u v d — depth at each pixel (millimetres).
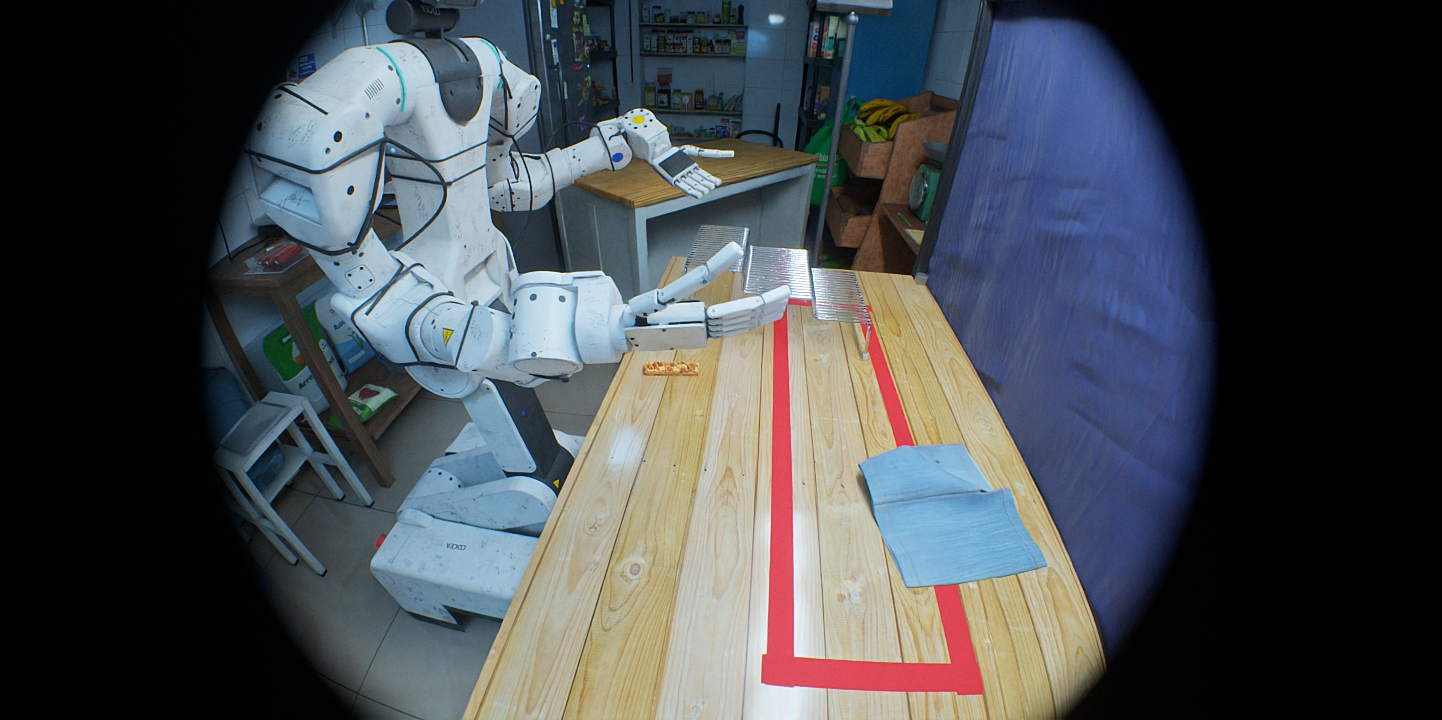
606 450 734
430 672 1087
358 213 467
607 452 730
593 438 755
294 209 432
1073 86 634
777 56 3812
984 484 687
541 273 450
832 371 927
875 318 1109
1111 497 517
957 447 754
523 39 1865
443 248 663
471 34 1858
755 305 436
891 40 2353
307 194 444
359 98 417
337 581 1262
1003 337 847
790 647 494
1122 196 536
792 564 581
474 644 1166
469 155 640
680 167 1039
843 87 1015
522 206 1030
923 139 1912
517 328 443
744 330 498
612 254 1844
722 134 4281
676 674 467
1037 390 717
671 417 801
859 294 1023
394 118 487
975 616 518
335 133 382
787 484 688
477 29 1845
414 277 624
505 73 679
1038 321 732
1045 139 722
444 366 593
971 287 999
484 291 797
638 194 1633
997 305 875
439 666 1104
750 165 2063
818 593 548
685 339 471
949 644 491
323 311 1589
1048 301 707
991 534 612
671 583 556
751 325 494
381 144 450
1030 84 767
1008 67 851
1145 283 497
